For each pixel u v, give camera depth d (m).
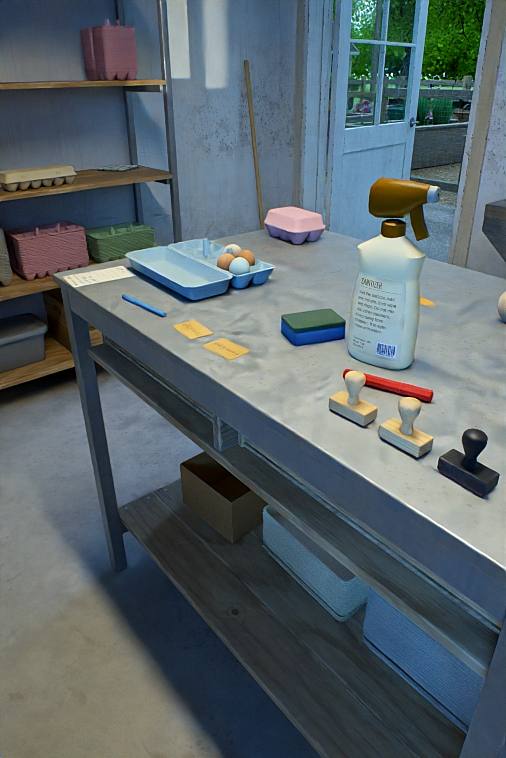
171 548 1.464
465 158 2.403
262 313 1.043
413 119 3.768
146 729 1.245
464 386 0.798
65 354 2.615
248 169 3.229
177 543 1.479
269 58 3.043
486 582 0.533
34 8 2.265
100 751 1.203
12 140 2.400
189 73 2.790
